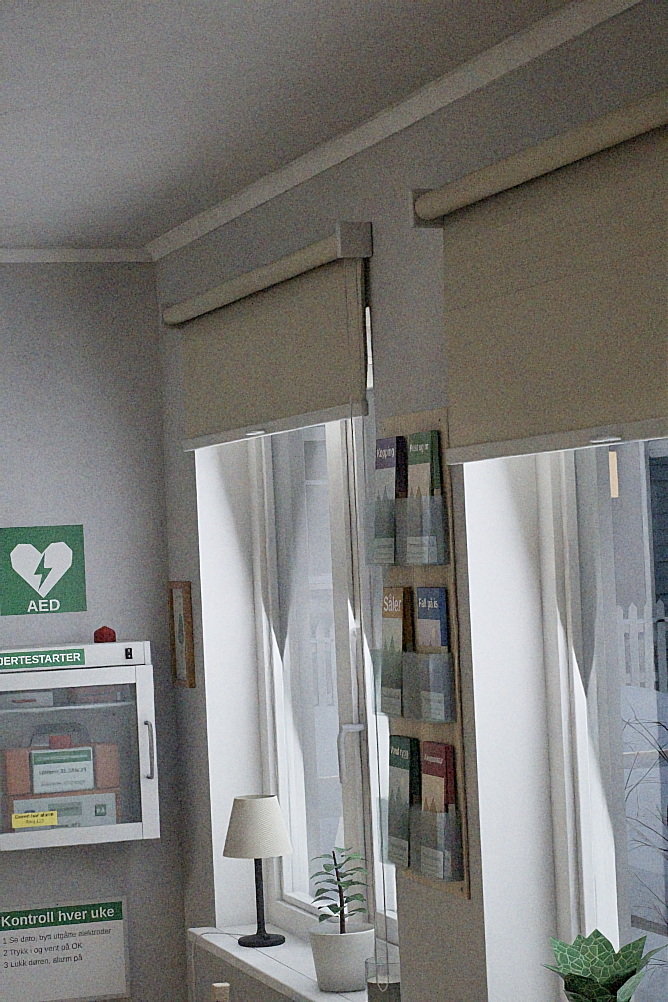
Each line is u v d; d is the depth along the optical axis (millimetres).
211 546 5135
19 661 5086
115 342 5370
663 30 2912
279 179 4390
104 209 4772
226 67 3411
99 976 5302
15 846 5055
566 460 3583
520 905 3618
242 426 4705
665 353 2900
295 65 3419
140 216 4896
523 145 3343
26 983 5248
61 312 5332
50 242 5240
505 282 3382
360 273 3987
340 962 4310
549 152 3118
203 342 4963
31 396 5304
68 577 5314
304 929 4900
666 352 2897
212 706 5125
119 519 5361
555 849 3629
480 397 3487
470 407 3527
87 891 5311
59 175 4317
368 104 3752
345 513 4549
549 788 3639
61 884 5293
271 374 4500
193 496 5161
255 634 5161
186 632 5202
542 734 3638
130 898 5342
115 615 5351
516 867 3618
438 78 3558
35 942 5258
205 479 5135
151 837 5152
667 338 2893
